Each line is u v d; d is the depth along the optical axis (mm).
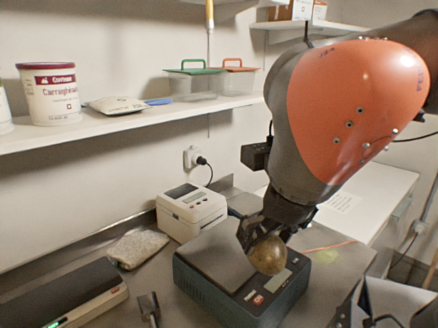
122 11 782
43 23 661
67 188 815
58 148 766
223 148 1266
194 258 721
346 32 1346
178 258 739
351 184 1433
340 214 1170
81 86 762
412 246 1768
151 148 987
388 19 1542
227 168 1328
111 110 640
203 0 862
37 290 676
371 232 1057
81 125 592
